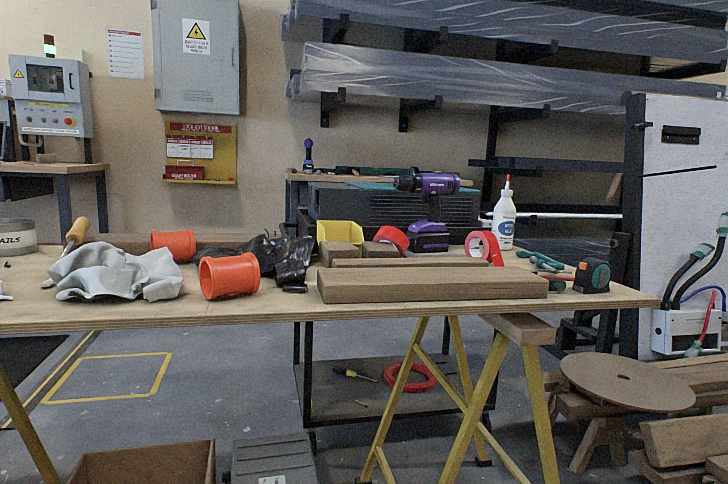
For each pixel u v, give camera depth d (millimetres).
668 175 2027
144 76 2885
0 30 2666
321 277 819
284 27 2782
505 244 1336
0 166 2193
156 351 2232
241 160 3122
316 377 1786
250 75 3030
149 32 2844
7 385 1086
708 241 2094
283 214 3262
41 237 2927
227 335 2464
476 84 2721
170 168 2897
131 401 1785
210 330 2522
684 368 1630
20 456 1448
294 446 1256
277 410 1767
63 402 1757
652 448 1225
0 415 1659
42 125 2559
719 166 2094
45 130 2567
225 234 1192
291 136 3169
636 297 914
